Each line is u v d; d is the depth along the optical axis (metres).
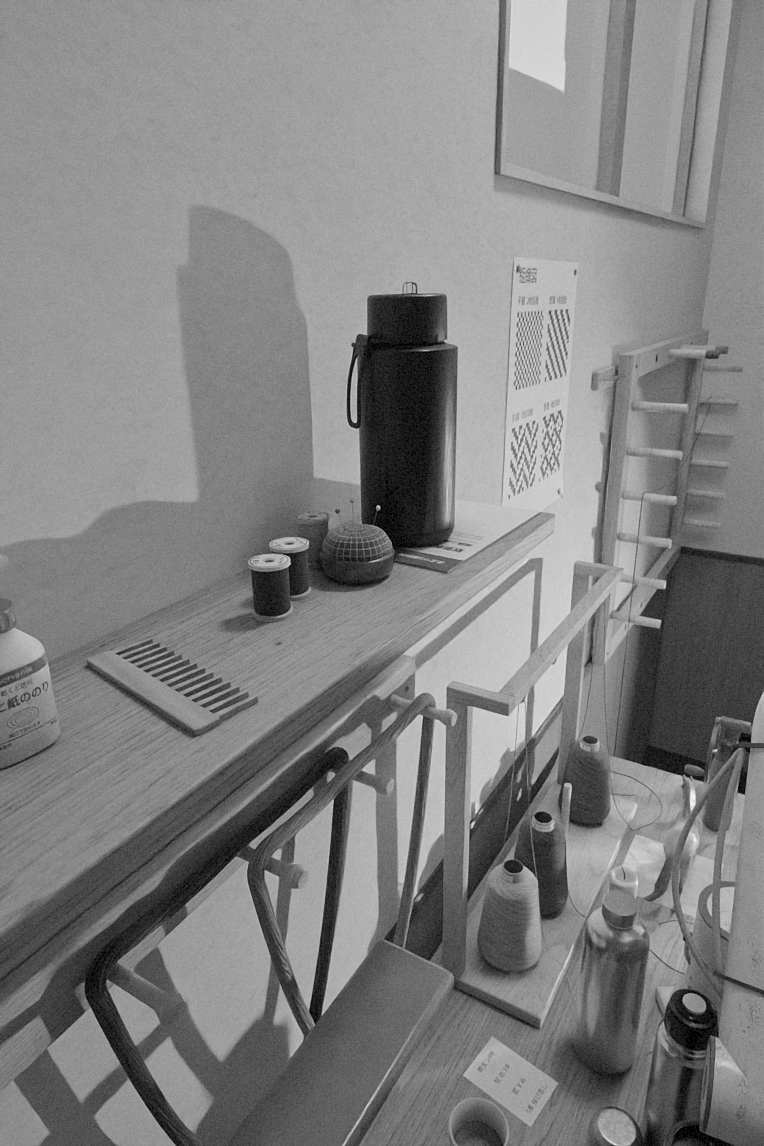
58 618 0.522
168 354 0.566
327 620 0.571
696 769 1.592
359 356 0.679
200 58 0.545
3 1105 0.553
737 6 2.064
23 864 0.334
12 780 0.392
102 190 0.495
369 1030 0.691
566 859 1.252
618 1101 0.996
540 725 1.605
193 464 0.607
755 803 0.771
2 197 0.440
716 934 0.750
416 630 0.575
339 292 0.736
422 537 0.708
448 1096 1.006
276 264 0.651
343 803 0.831
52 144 0.461
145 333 0.544
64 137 0.467
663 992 1.127
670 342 1.876
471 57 0.877
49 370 0.484
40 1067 0.577
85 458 0.519
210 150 0.567
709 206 2.204
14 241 0.451
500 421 1.136
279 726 0.440
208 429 0.615
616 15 1.459
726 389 2.444
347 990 0.731
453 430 0.698
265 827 0.707
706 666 2.759
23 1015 0.530
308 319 0.702
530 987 1.134
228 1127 0.820
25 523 0.488
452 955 1.145
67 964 0.556
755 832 0.758
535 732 1.582
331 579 0.651
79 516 0.523
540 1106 0.991
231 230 0.599
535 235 1.130
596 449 1.614
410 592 0.620
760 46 2.131
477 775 1.317
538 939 1.152
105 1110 0.648
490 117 0.943
